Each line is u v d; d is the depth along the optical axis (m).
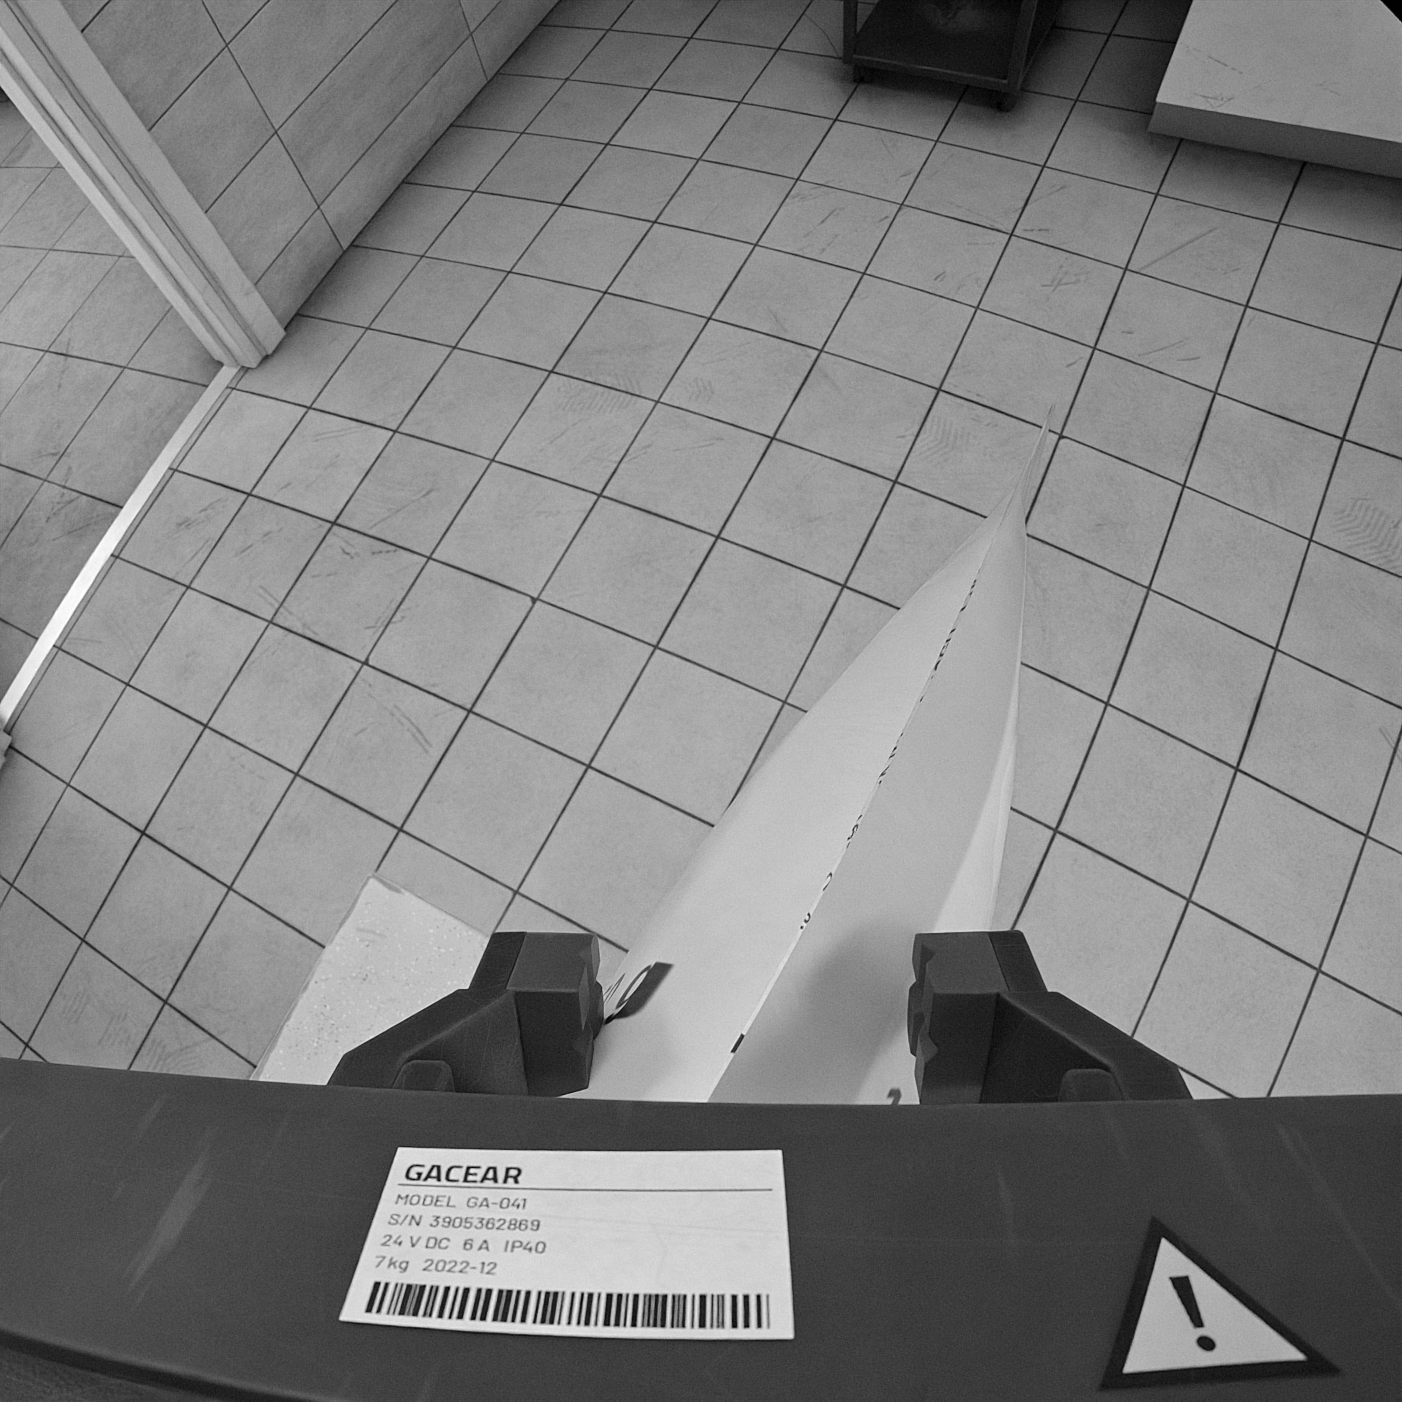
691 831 1.373
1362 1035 1.029
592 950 0.139
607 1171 0.085
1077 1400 0.057
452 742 1.514
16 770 1.775
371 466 1.691
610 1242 0.078
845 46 1.517
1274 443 1.222
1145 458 1.283
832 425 1.450
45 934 1.665
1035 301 1.393
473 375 1.678
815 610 1.391
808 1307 0.069
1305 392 1.222
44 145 2.421
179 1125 0.099
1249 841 1.130
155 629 1.749
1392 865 1.058
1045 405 1.350
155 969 1.579
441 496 1.630
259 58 1.434
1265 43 1.150
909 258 1.481
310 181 1.687
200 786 1.634
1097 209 1.396
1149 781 1.192
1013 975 0.115
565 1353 0.070
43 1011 1.630
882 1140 0.083
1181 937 1.136
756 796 0.160
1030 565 1.307
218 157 1.495
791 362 1.498
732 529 1.460
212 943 1.558
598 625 1.488
